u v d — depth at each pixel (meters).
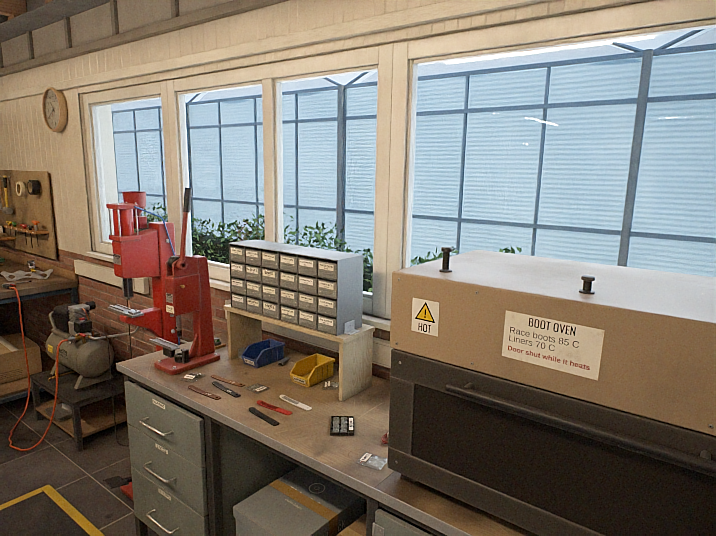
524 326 1.078
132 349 3.403
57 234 3.872
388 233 2.014
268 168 2.384
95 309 3.662
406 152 1.930
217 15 2.339
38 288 3.554
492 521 1.246
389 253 2.025
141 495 2.243
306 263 1.883
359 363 1.932
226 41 2.390
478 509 1.289
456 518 1.254
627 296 1.050
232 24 2.352
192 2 2.488
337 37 1.954
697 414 0.904
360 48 1.972
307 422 1.717
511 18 1.574
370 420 1.739
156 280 2.585
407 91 1.880
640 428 0.969
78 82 3.256
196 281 2.161
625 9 1.411
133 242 2.417
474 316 1.147
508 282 1.163
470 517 1.259
